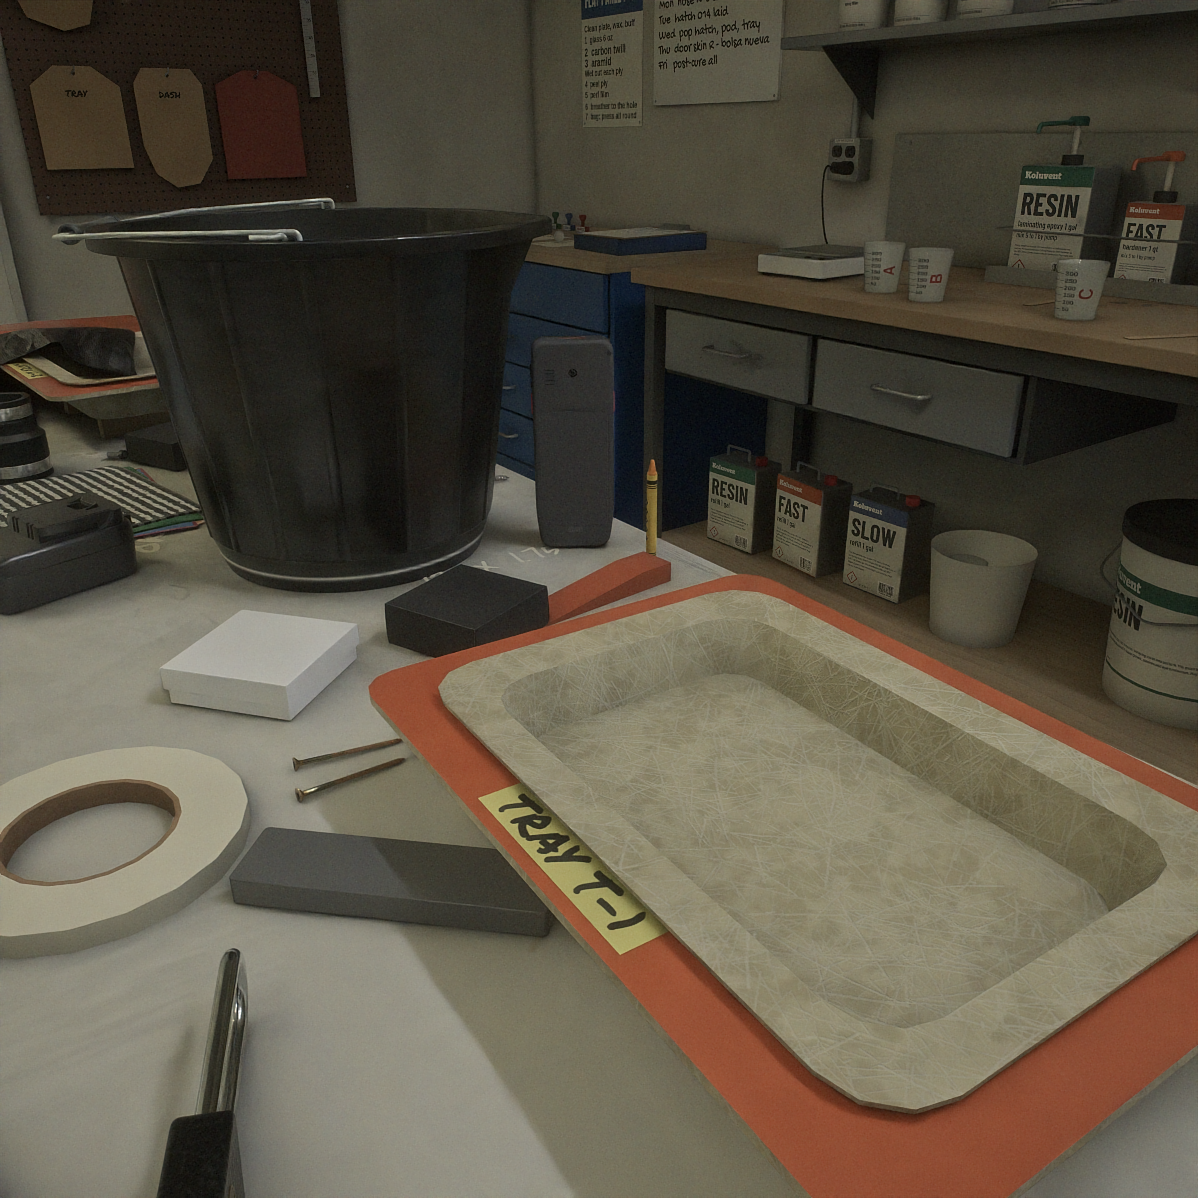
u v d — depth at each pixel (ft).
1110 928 1.185
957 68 7.968
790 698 1.863
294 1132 1.202
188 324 2.281
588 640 1.862
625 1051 1.304
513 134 12.589
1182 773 5.855
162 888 1.531
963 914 1.347
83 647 2.353
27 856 1.668
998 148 7.822
